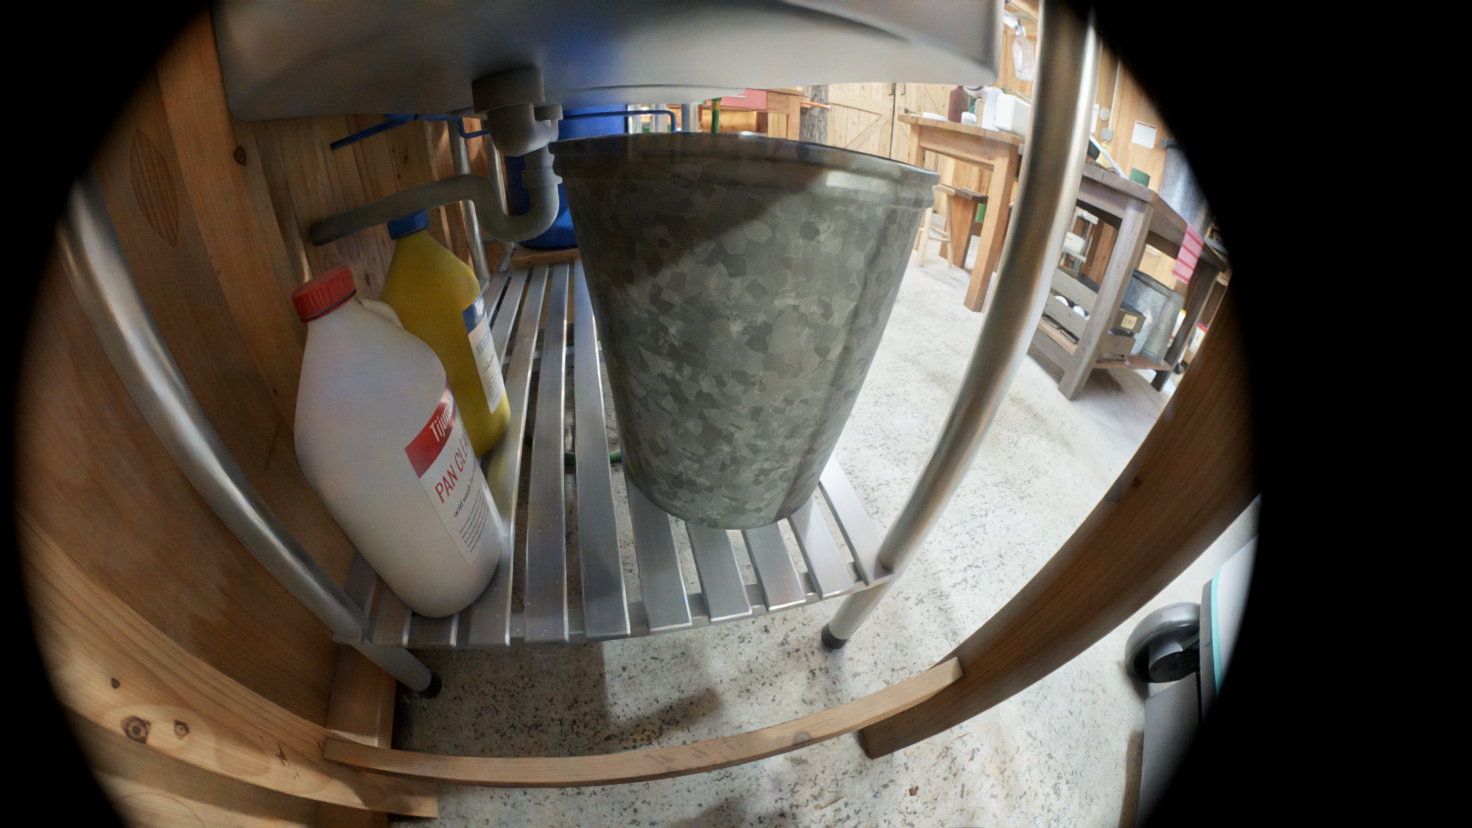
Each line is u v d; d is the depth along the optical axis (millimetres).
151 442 207
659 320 261
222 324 300
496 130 262
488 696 468
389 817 330
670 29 151
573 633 348
